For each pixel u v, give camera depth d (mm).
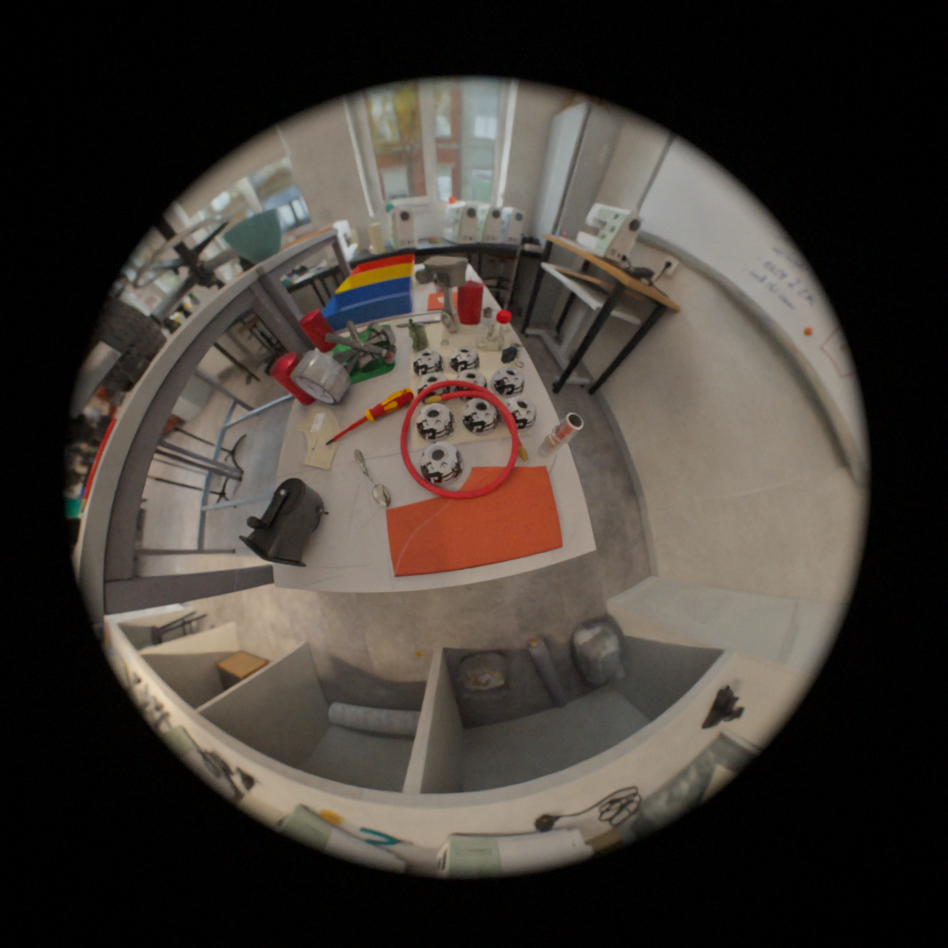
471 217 604
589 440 1153
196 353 103
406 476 277
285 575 219
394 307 388
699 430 548
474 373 294
